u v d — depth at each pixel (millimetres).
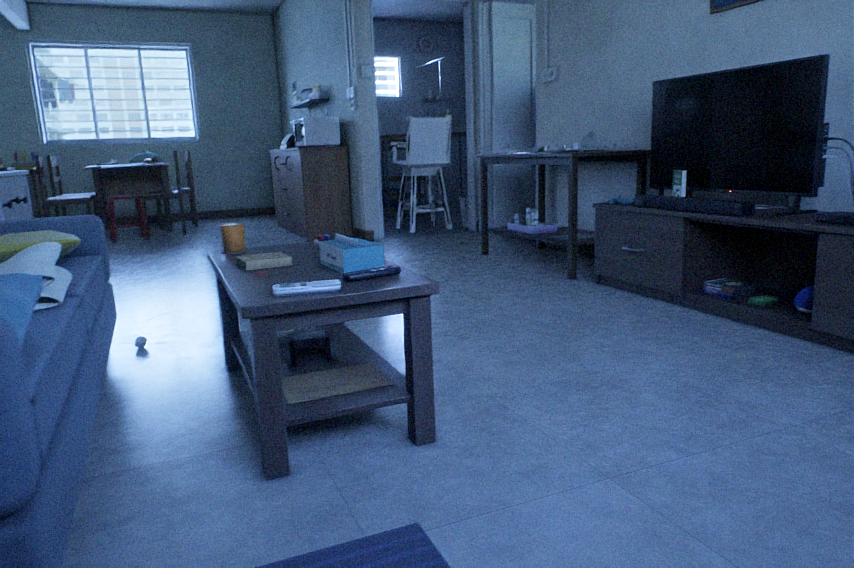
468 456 1659
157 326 3073
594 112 4320
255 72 8342
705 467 1558
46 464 1078
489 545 1284
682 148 3249
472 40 5748
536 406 1961
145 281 4230
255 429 1871
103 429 1911
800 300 2565
